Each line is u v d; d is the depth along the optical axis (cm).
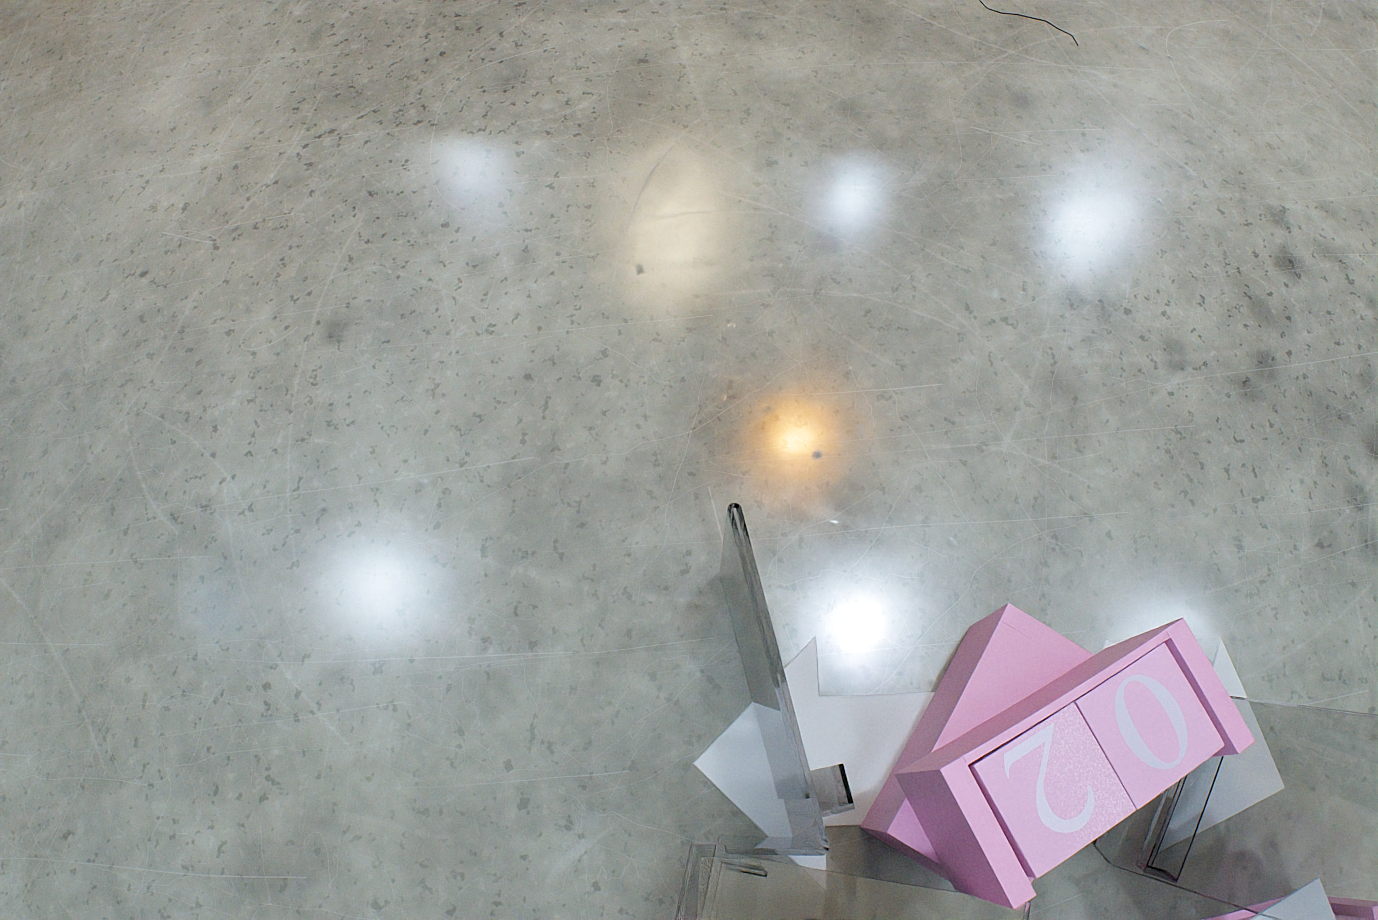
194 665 44.4
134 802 41.2
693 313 53.2
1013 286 53.9
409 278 54.8
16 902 38.6
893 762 41.9
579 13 65.8
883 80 62.0
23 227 58.5
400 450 49.7
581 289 54.1
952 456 49.0
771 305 53.4
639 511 47.9
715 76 62.2
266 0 68.6
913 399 50.6
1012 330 52.5
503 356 52.2
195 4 69.1
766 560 46.6
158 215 58.2
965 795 29.1
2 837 40.1
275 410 51.0
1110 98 61.6
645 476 48.8
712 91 61.5
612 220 56.4
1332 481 47.8
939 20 65.2
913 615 45.2
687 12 65.5
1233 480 48.0
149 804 41.1
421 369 52.0
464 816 41.2
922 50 63.5
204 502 48.5
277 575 46.6
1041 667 37.9
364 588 46.2
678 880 39.9
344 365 52.2
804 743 42.5
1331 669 43.0
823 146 59.0
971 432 49.6
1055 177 57.9
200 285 55.2
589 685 44.0
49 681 43.9
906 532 47.1
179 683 44.0
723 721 43.1
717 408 50.5
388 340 52.9
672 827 41.0
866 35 64.2
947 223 56.1
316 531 47.7
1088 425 49.7
